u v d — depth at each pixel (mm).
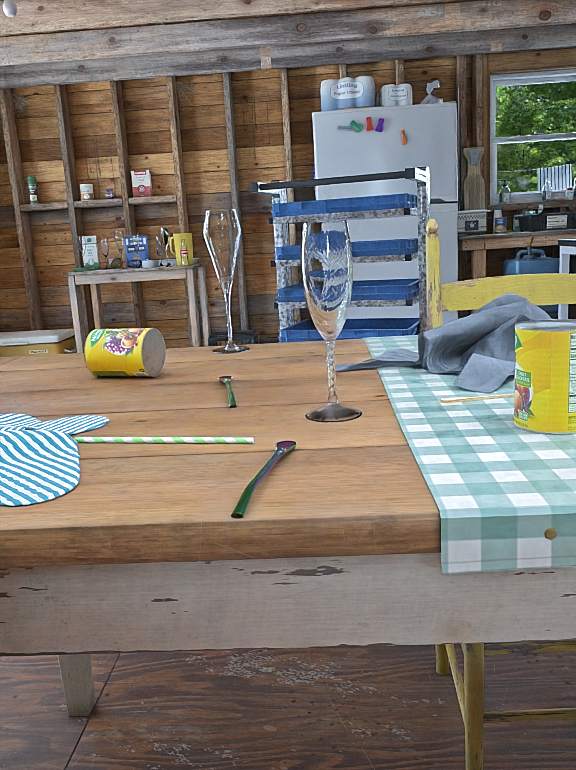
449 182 4173
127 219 5094
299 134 5061
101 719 1418
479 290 1368
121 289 5358
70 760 1309
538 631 580
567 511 490
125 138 5077
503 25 4127
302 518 502
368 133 4105
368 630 586
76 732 1384
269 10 3597
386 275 4277
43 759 1316
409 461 610
